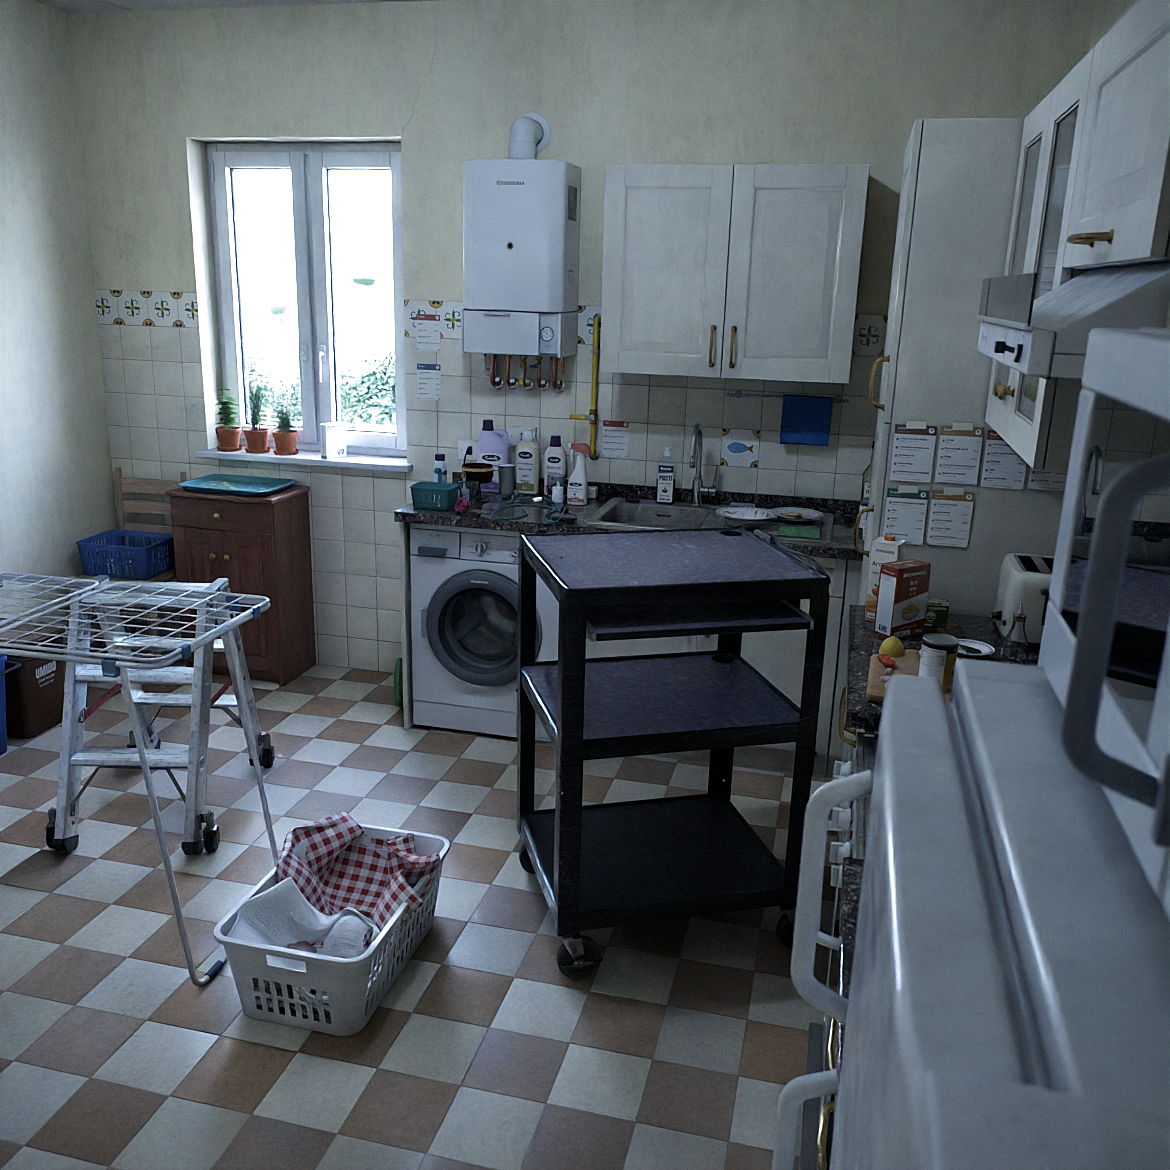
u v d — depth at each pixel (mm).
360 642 4825
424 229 4256
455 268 4267
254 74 4256
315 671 4821
